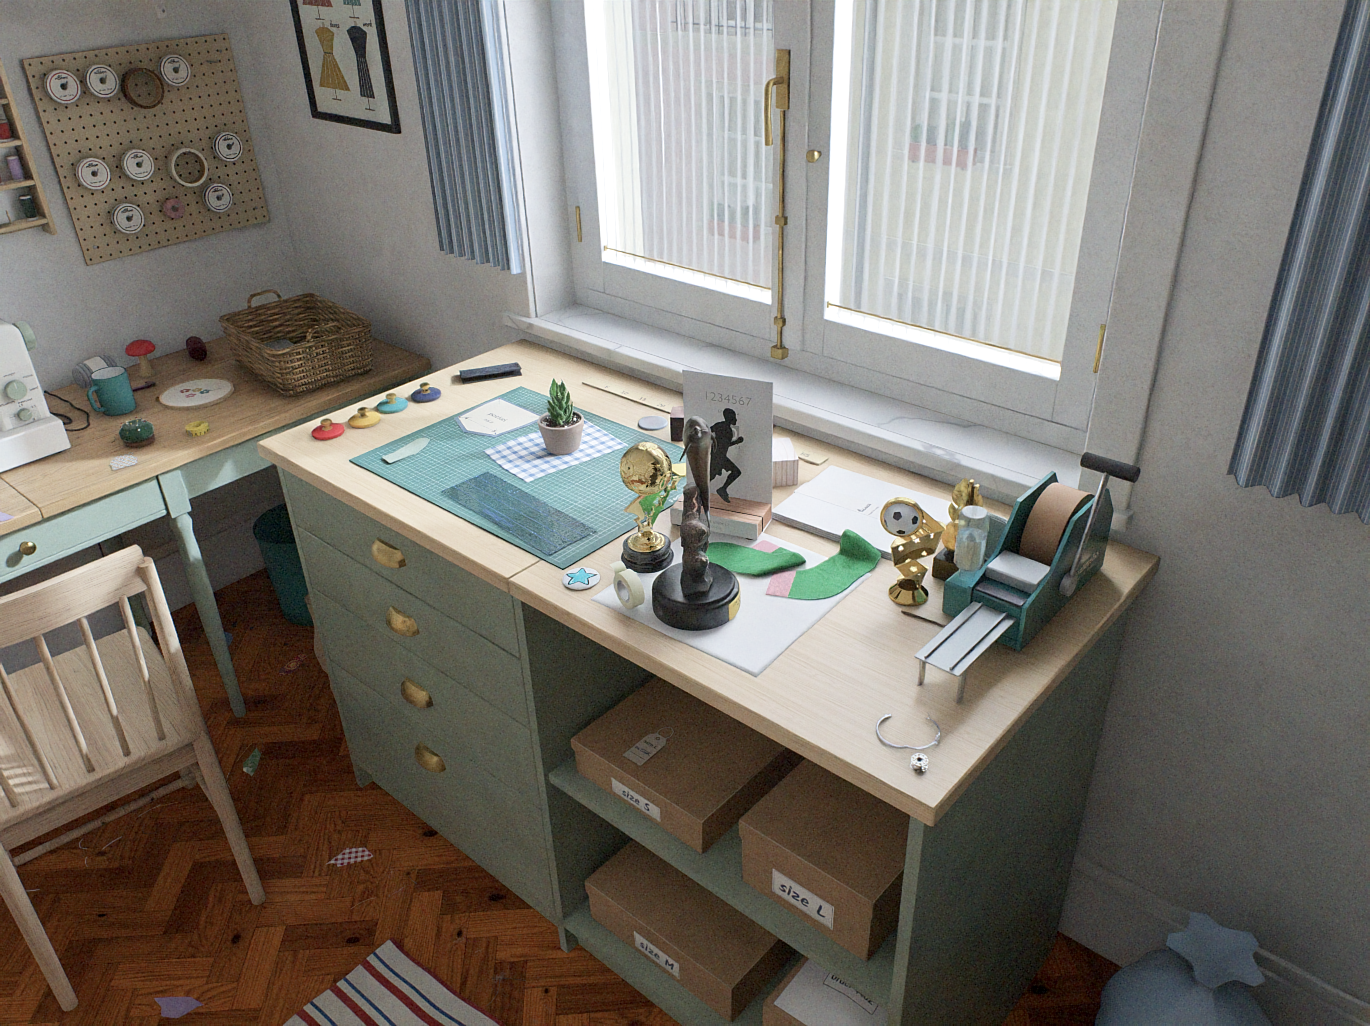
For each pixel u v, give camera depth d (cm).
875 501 179.9
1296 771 167.7
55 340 269.8
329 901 224.8
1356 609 151.6
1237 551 159.8
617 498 184.9
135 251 275.8
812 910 158.1
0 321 228.3
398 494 188.7
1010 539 152.4
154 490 238.1
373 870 231.6
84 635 179.1
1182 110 139.2
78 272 268.8
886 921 155.1
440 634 192.6
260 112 290.4
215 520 319.1
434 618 191.6
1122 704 184.3
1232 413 152.2
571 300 254.2
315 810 247.0
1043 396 183.5
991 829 150.1
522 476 192.4
